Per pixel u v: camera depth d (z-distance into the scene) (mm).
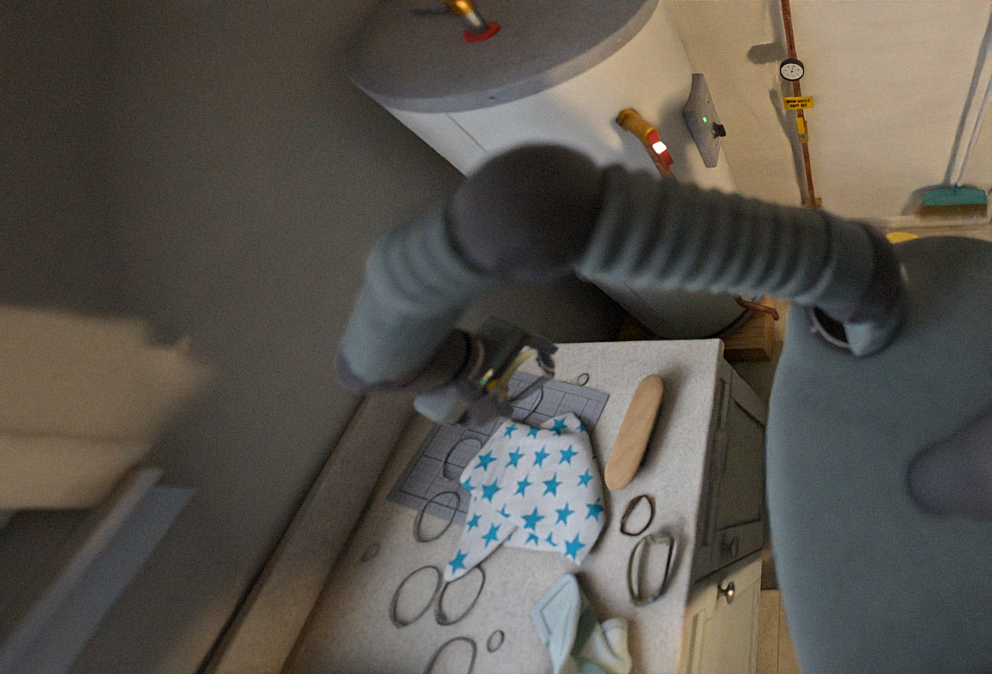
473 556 656
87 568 457
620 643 587
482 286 293
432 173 899
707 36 1178
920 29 1169
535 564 662
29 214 450
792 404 497
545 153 277
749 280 355
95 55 495
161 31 545
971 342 526
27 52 453
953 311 552
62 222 469
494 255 254
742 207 358
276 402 637
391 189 815
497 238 250
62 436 463
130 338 510
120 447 491
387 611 638
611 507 701
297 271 669
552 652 571
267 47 646
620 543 672
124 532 491
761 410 1318
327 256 709
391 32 704
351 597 650
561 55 639
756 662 1171
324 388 696
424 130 662
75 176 478
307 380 675
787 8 1058
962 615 383
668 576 645
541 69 622
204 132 577
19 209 445
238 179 608
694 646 702
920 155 1597
